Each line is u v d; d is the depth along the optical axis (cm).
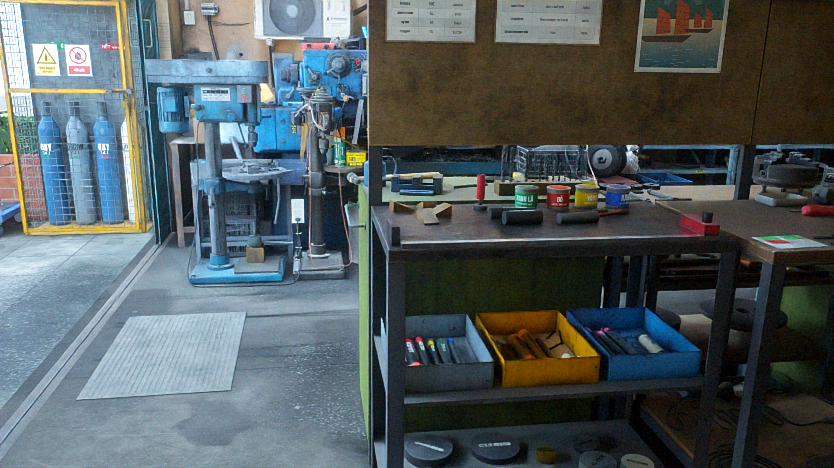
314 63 424.9
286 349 298.4
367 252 201.8
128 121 463.7
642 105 197.1
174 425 236.0
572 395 165.2
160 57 459.7
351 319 333.6
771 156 244.3
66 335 309.3
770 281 154.2
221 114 368.7
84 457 216.5
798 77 202.2
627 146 474.8
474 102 189.5
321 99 373.5
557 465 195.8
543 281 211.7
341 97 430.6
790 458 188.8
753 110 202.7
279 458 217.7
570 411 225.4
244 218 426.8
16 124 489.2
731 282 163.2
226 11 500.2
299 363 285.1
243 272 385.0
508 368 165.9
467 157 447.6
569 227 170.7
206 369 277.2
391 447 160.8
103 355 289.6
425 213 173.6
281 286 379.6
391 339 153.7
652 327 198.6
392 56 183.0
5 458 215.3
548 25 186.7
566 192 189.4
